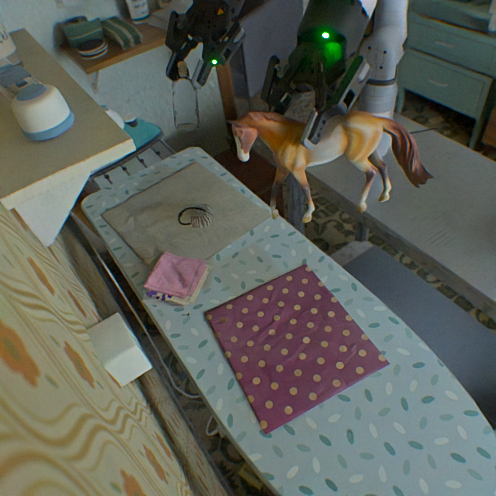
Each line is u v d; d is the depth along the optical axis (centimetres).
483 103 206.1
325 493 51.2
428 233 94.0
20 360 22.2
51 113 49.5
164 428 69.9
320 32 44.7
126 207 93.3
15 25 128.0
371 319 66.6
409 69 233.2
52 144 51.2
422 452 52.8
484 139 211.8
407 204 101.0
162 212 90.6
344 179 110.3
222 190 93.1
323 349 63.9
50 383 25.0
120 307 178.5
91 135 51.4
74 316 49.0
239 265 77.8
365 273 153.0
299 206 135.0
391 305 142.6
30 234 53.9
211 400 61.1
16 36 82.5
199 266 77.6
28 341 25.7
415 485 50.4
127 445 35.1
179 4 135.8
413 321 137.5
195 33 60.7
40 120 49.2
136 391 63.1
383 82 96.6
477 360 125.9
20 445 16.2
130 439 37.8
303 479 52.6
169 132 184.4
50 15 131.7
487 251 88.6
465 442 52.9
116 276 201.6
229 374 63.4
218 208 89.3
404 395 58.0
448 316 137.1
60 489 17.2
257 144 261.2
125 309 187.4
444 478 50.5
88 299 75.6
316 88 44.9
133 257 82.8
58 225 57.0
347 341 64.4
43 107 48.6
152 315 72.9
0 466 13.8
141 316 183.7
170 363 166.3
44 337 30.1
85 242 194.2
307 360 63.2
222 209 88.9
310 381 60.8
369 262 156.2
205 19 59.1
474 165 107.3
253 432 57.3
